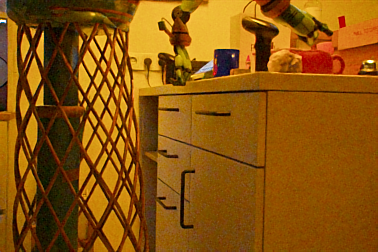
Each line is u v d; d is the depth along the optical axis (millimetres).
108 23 1179
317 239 978
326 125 973
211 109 1211
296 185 959
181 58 1347
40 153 1244
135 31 2274
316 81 962
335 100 976
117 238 2291
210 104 1219
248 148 975
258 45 1165
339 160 985
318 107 966
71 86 1273
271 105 936
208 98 1236
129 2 1194
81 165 2229
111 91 1171
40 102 2166
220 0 2388
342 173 988
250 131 966
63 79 1244
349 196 995
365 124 999
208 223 1223
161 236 1757
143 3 2279
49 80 1169
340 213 991
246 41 1485
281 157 947
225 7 2397
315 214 974
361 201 1004
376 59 1054
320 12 1672
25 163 2160
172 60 2018
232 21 1537
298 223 964
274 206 947
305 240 970
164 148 1730
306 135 961
